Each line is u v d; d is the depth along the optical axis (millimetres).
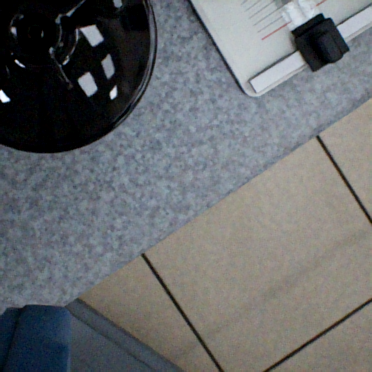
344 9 517
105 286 1439
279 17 516
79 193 524
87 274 529
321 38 494
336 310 1463
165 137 525
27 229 524
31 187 523
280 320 1459
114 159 524
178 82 523
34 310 170
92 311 1236
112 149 524
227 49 515
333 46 495
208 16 513
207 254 1444
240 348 1459
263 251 1449
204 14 514
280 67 514
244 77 517
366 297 1464
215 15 514
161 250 1440
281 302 1457
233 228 1443
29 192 523
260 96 526
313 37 505
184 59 522
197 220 1439
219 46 515
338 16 518
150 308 1446
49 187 523
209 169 528
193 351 1455
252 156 528
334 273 1458
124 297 1442
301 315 1461
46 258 526
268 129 528
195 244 1442
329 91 528
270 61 517
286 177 1442
